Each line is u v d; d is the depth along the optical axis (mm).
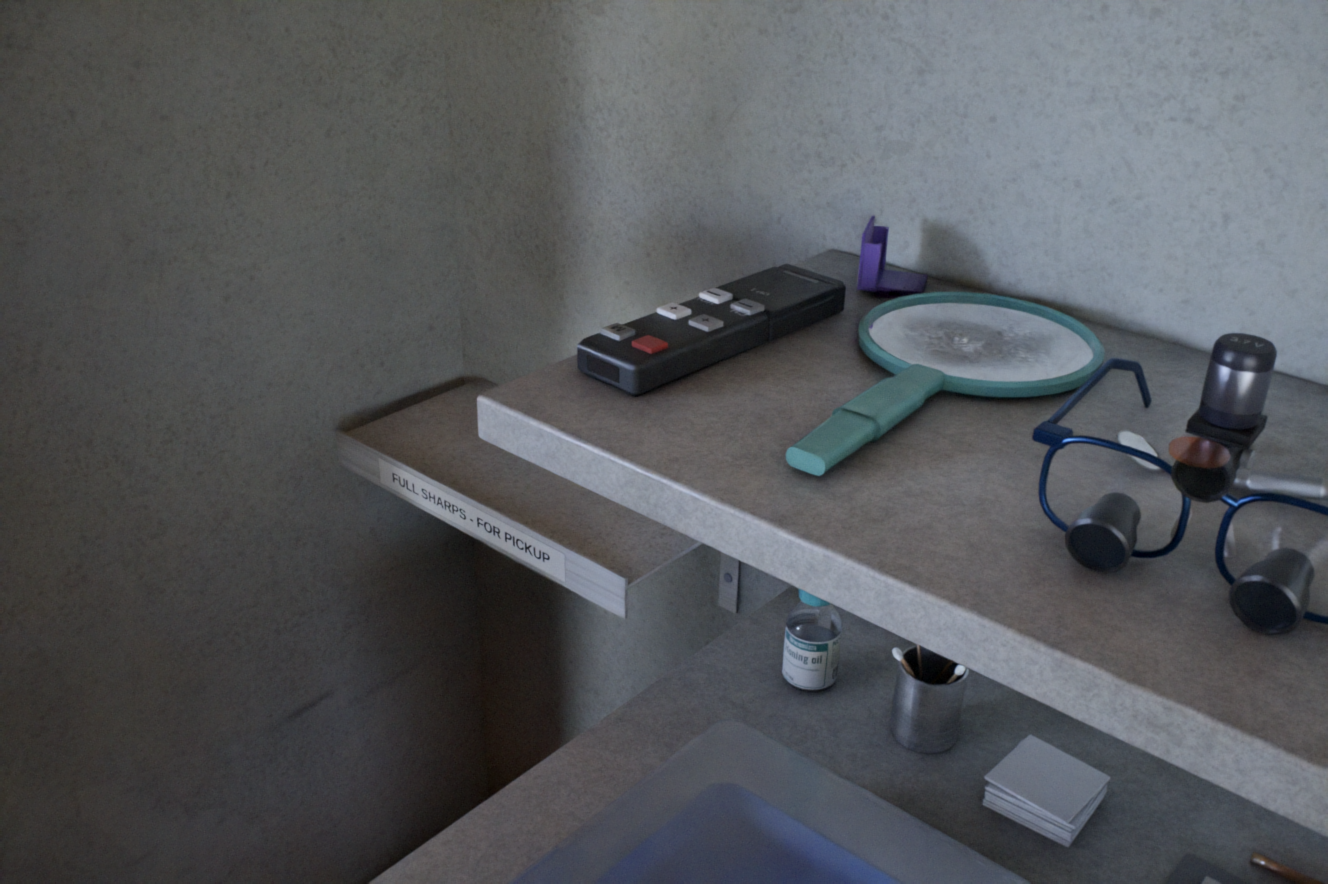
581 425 572
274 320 942
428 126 993
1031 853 668
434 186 1017
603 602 832
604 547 853
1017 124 691
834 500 516
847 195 780
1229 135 620
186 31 819
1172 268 661
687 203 869
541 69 918
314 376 987
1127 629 440
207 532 957
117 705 945
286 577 1030
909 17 712
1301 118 596
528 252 996
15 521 838
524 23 914
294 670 1069
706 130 836
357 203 965
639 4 837
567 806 692
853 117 758
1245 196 625
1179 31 619
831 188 786
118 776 967
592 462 557
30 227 784
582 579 839
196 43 827
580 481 568
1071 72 661
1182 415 593
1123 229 671
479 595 1215
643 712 764
